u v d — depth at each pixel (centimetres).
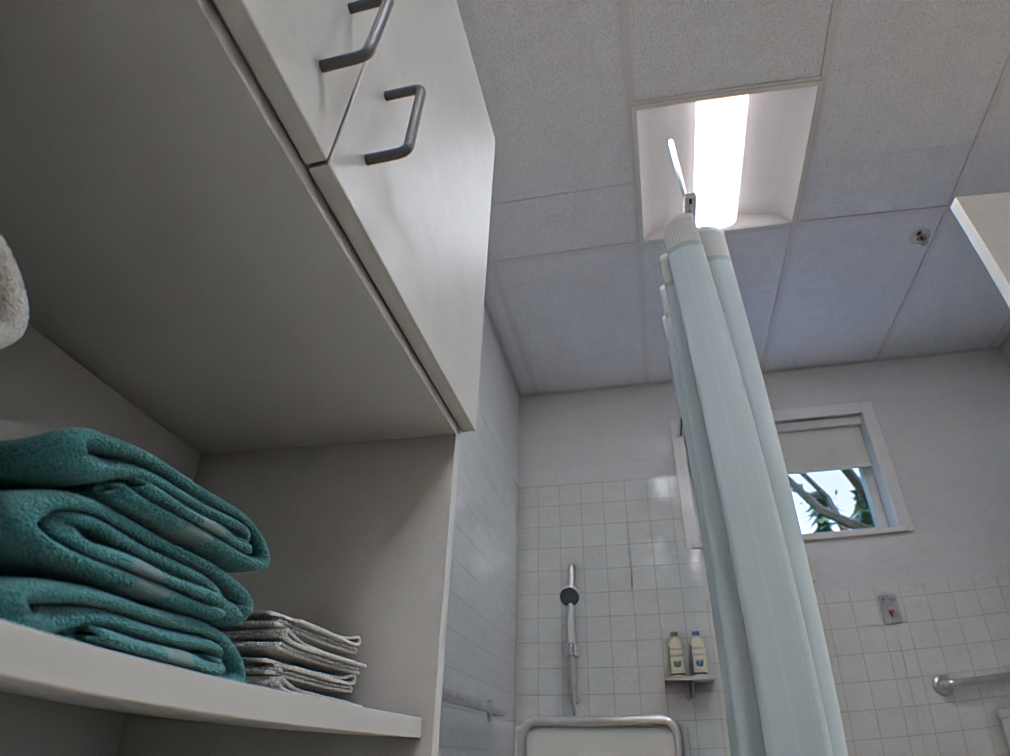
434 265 62.2
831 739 95.4
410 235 55.6
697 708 225.0
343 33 43.9
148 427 68.7
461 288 72.3
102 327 54.2
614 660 242.1
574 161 199.5
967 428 262.2
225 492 73.3
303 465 73.0
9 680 20.6
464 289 73.7
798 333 275.9
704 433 140.1
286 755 54.0
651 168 206.2
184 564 36.2
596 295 257.0
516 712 238.5
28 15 29.2
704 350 136.9
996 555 229.2
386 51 53.3
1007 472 246.5
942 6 147.6
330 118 40.7
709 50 164.9
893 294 250.5
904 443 265.7
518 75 173.6
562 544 275.3
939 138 183.8
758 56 165.5
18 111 34.5
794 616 101.2
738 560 110.5
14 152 37.1
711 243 162.9
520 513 288.5
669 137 196.8
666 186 213.9
